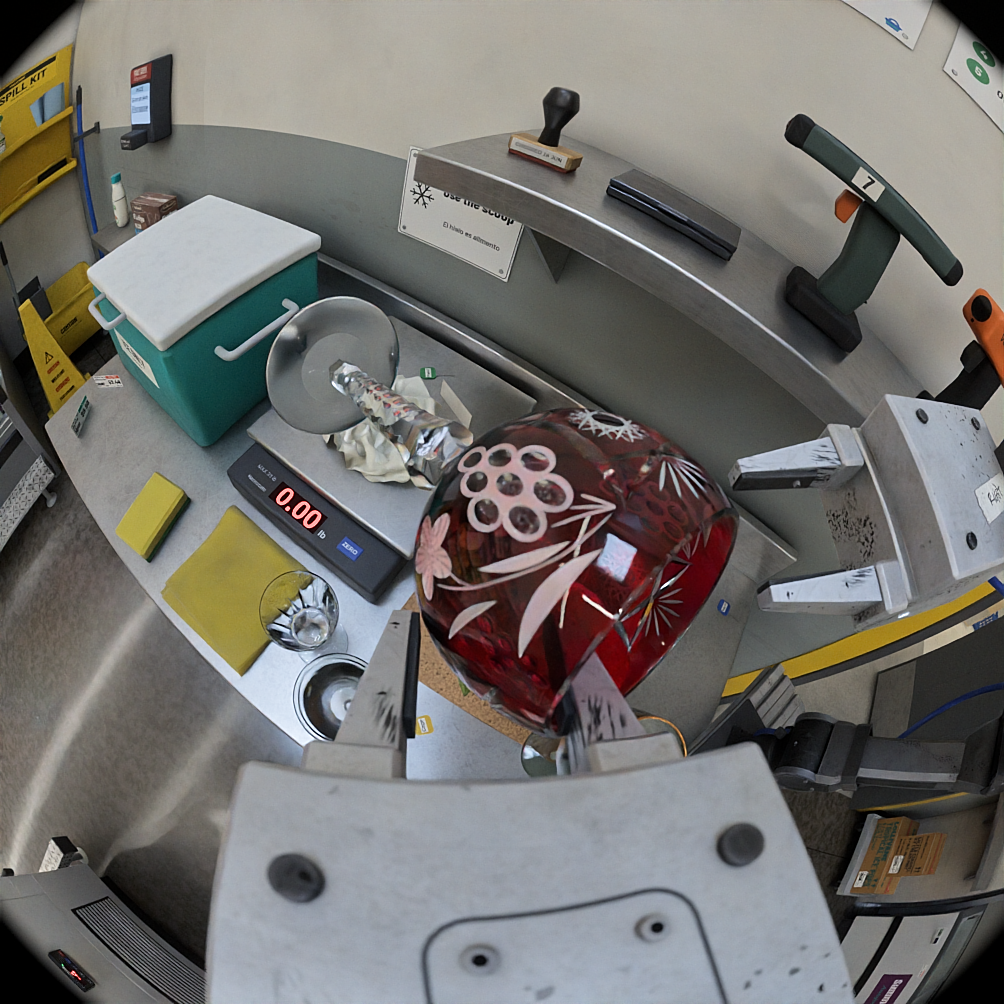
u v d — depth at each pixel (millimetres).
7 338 1094
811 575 113
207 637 445
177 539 496
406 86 400
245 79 437
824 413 262
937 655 1326
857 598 105
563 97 246
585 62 302
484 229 536
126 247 438
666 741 72
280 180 615
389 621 104
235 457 574
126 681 1019
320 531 507
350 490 518
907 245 260
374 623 521
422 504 532
